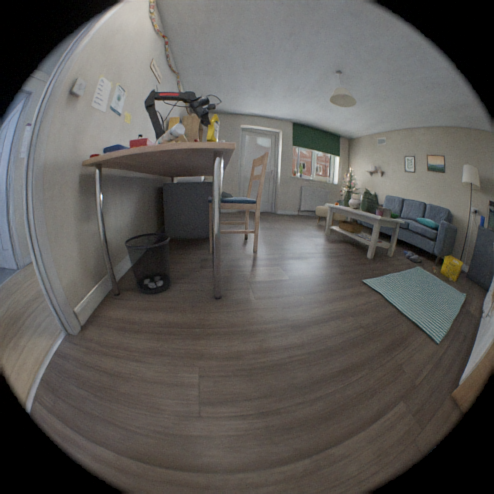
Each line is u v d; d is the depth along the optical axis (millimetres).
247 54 1153
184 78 1598
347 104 1441
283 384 422
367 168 3273
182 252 1460
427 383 223
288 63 1267
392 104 1353
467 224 983
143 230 1395
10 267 499
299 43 835
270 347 580
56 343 319
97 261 709
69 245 481
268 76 1643
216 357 524
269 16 467
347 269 1257
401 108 1312
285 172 3793
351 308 787
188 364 478
